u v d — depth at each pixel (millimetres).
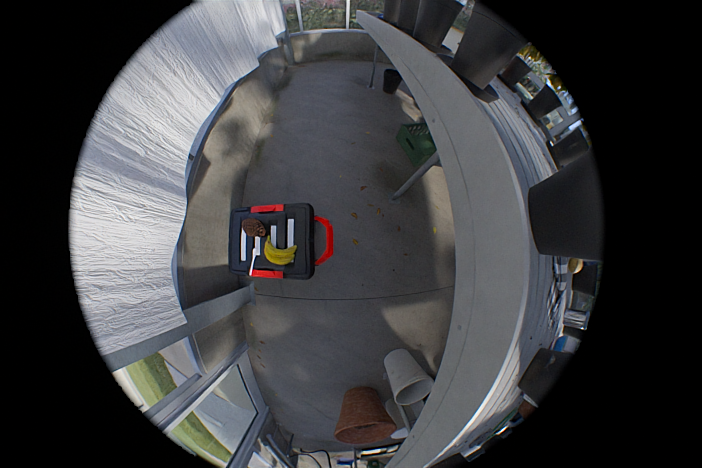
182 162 310
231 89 540
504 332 75
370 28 321
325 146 973
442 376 146
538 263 113
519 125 167
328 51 1093
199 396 204
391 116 1023
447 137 187
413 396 438
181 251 419
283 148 978
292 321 805
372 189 920
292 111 1043
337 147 970
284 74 1180
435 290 819
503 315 85
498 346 74
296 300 827
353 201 910
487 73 103
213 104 314
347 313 812
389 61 1185
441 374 151
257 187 935
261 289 836
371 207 903
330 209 904
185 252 436
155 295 197
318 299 830
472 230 161
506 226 101
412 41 148
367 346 774
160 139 196
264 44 452
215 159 597
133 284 130
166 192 234
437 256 852
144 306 147
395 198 875
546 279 103
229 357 551
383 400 674
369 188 921
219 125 556
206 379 313
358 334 789
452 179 198
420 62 169
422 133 997
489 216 128
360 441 312
